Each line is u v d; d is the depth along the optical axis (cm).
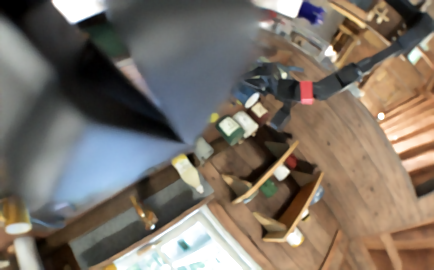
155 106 5.5
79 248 38.7
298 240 55.8
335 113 62.4
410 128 133.0
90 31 38.6
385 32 87.0
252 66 50.2
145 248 47.1
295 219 57.5
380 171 47.3
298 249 65.2
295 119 86.6
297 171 89.2
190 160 79.7
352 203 68.2
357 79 18.0
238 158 90.1
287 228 55.9
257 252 60.2
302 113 80.5
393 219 40.6
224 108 66.4
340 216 79.1
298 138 90.8
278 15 128.8
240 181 68.8
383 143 42.8
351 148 60.8
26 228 14.2
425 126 86.8
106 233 48.4
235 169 85.5
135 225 55.5
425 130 88.2
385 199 45.9
